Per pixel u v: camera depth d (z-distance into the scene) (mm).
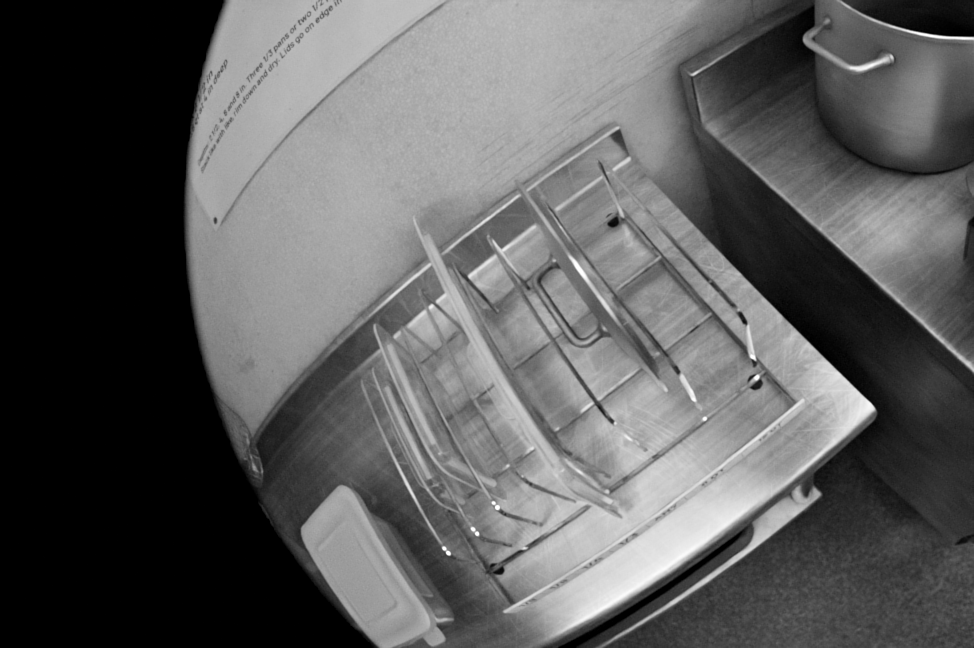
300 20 341
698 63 738
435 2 455
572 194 745
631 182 757
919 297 657
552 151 696
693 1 697
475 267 693
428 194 591
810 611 1188
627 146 786
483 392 594
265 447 492
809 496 1071
